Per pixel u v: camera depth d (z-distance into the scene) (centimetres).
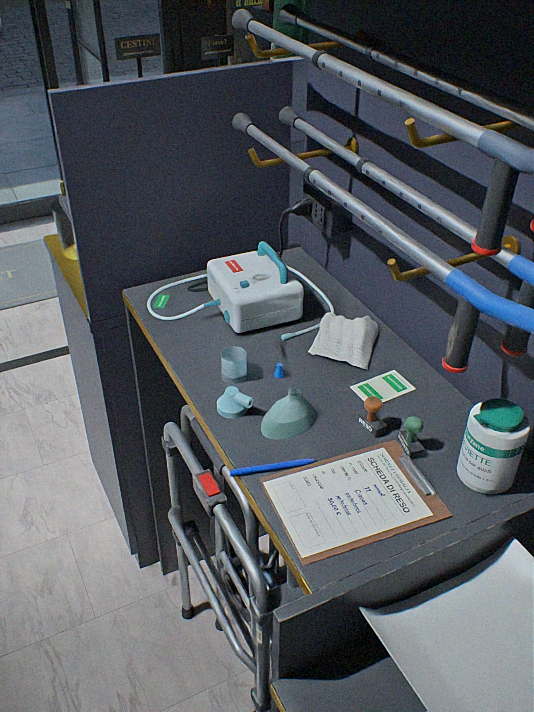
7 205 387.8
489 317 114.5
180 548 182.9
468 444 105.5
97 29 264.3
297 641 95.6
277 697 97.6
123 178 142.2
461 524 103.2
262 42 343.9
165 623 200.7
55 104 128.6
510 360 112.8
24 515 231.2
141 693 184.9
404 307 136.0
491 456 102.9
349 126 136.4
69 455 252.7
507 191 81.0
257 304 136.4
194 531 179.5
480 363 119.8
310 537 100.8
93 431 210.5
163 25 366.3
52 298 333.9
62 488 240.4
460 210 113.9
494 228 83.9
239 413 120.8
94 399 187.9
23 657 192.6
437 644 96.6
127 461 186.2
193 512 202.9
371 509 104.9
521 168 77.1
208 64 385.0
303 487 108.2
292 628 93.0
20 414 269.7
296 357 134.6
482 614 100.4
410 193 114.0
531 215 100.5
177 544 179.2
